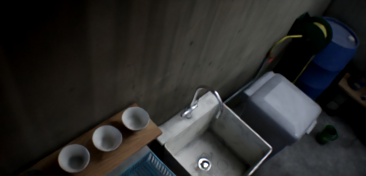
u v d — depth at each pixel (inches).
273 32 89.48
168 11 40.46
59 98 35.69
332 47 108.71
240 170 80.85
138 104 53.95
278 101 82.63
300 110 82.33
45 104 34.40
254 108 81.39
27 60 27.80
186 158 79.69
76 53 32.59
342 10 126.84
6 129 31.90
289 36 98.42
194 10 45.47
